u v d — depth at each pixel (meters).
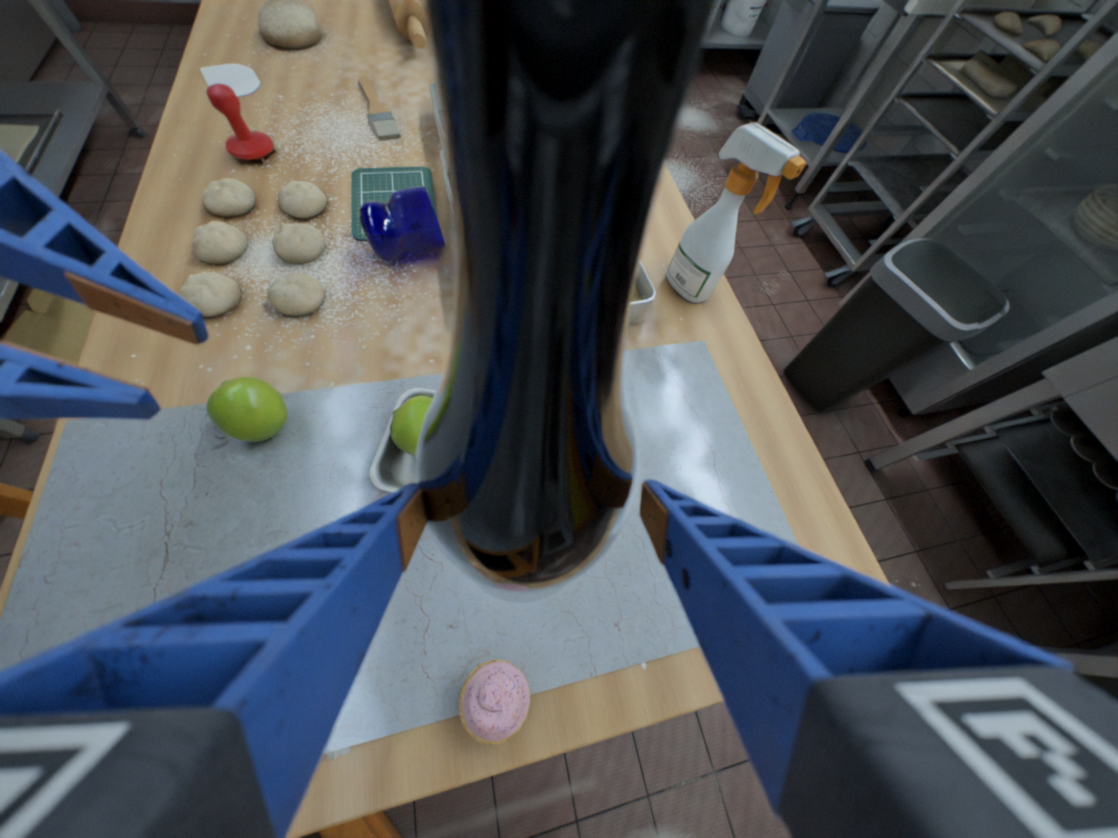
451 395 0.086
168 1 2.381
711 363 0.566
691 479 0.483
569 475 0.093
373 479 0.419
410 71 0.827
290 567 0.084
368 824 0.821
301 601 0.073
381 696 0.358
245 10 0.868
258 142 0.641
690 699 0.383
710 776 1.082
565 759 1.067
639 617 0.409
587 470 0.095
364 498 0.433
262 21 0.785
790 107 2.483
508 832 0.991
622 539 0.442
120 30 2.372
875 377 1.386
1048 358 1.272
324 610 0.069
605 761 1.073
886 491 1.526
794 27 2.232
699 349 0.575
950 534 1.474
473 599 0.400
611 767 1.069
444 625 0.388
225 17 0.847
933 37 1.448
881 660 0.070
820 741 0.052
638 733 1.108
